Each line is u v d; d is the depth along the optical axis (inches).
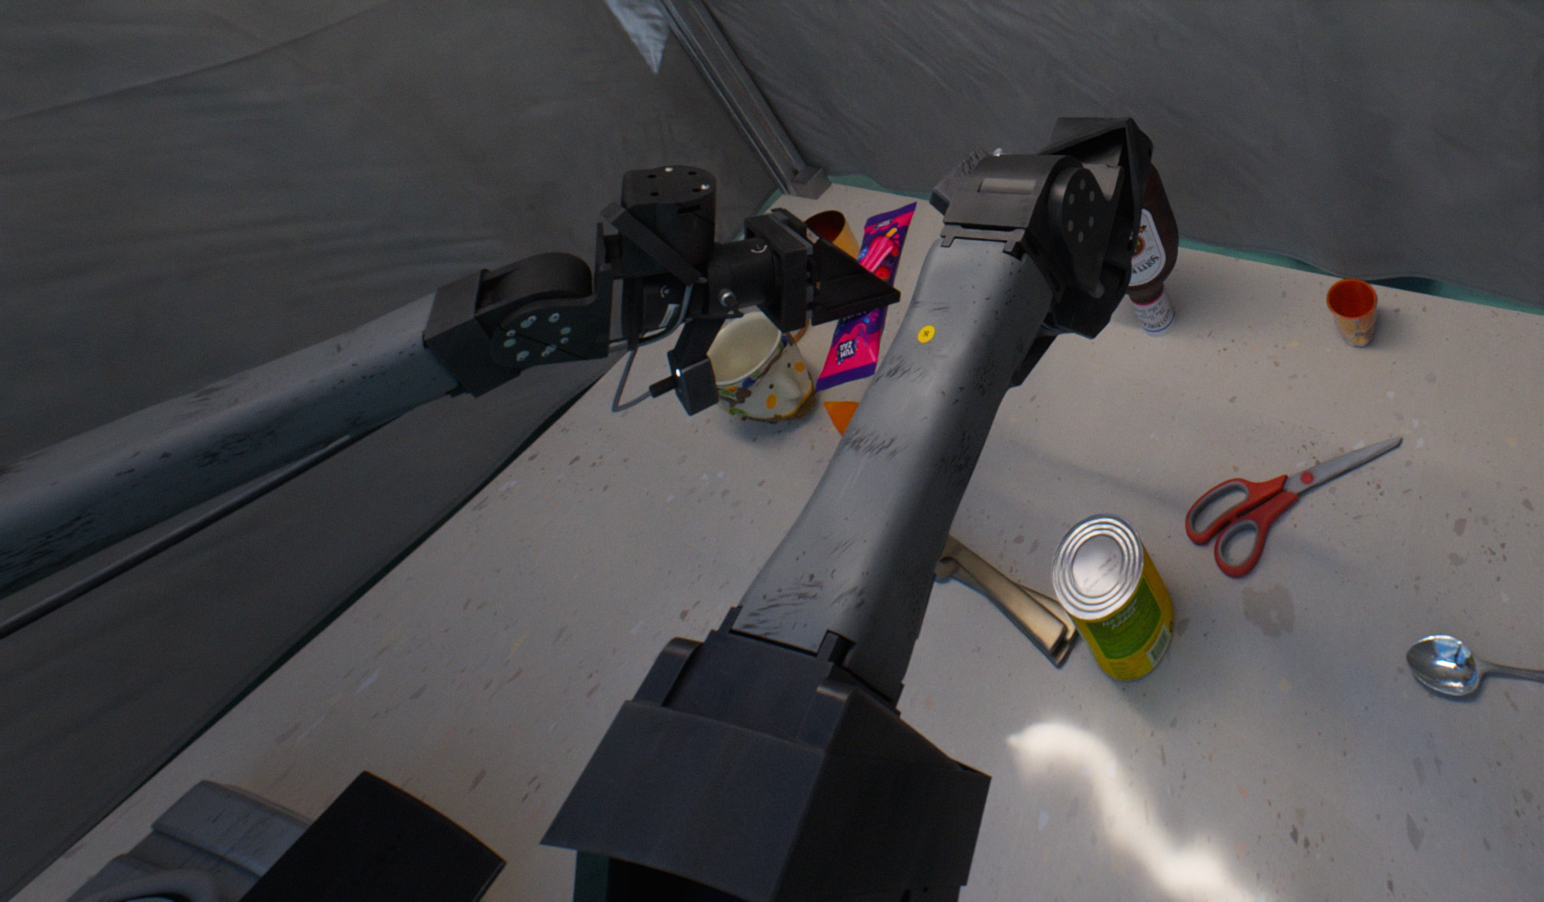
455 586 38.10
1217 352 36.15
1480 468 29.51
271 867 32.18
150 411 22.86
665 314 25.98
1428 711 25.04
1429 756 24.49
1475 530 28.02
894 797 12.31
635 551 36.11
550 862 30.00
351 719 35.90
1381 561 27.97
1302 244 38.09
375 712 35.68
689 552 35.24
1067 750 26.47
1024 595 29.37
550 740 32.24
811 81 49.02
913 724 28.18
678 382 27.24
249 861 32.87
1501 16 27.11
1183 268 40.40
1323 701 25.65
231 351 36.06
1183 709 26.34
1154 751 25.87
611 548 36.61
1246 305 37.73
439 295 24.15
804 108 51.27
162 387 35.50
